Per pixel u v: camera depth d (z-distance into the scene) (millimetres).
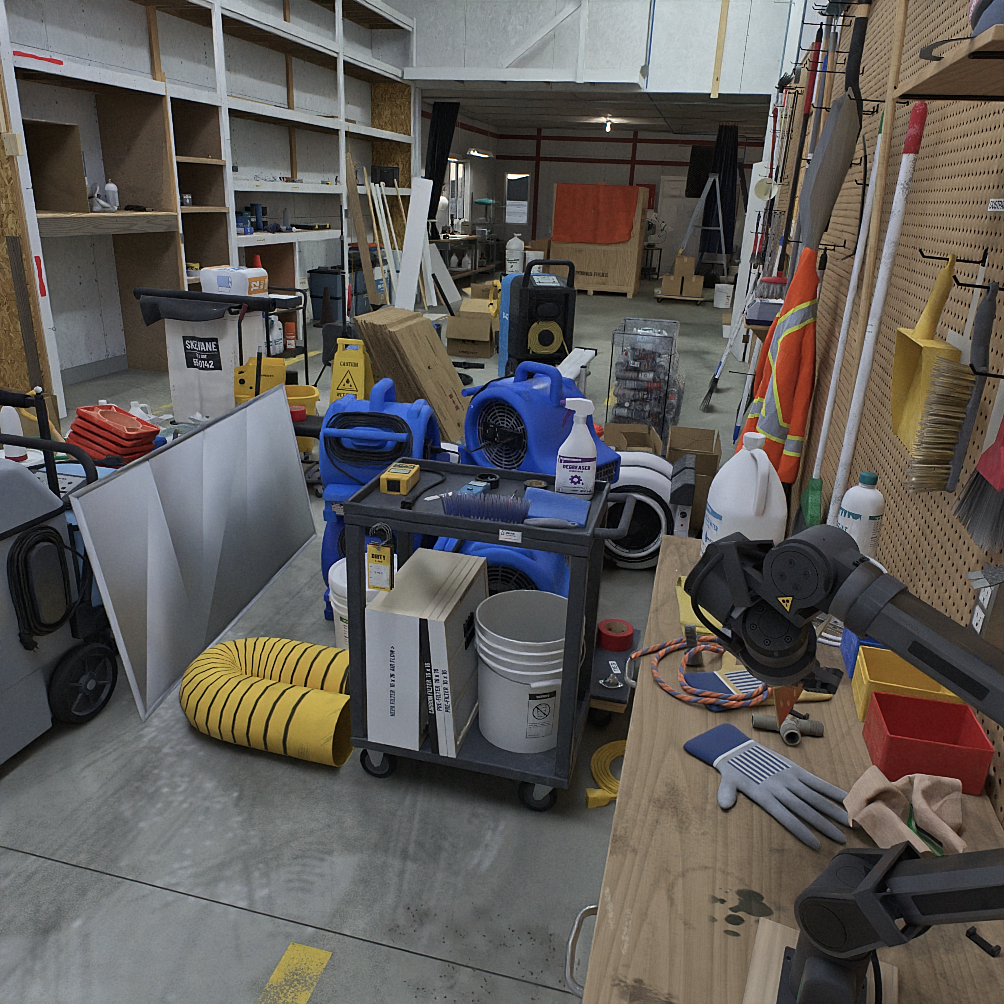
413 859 2065
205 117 7051
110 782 2280
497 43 10779
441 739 2171
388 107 11333
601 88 10656
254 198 8831
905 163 1894
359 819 2188
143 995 1691
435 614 2078
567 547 1897
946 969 847
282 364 4854
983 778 1089
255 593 3297
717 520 1679
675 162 17049
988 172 1467
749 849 993
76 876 1970
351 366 5622
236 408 3253
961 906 653
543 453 2992
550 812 2243
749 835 1015
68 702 2441
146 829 2121
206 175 7225
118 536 2480
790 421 3138
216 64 6875
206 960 1773
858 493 1650
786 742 1182
